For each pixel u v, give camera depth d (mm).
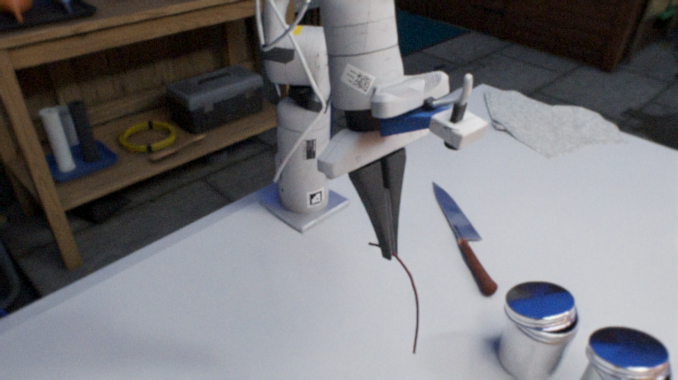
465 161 1147
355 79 483
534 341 641
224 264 853
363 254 885
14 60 1538
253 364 697
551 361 656
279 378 680
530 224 969
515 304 659
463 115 437
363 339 737
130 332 733
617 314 792
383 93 452
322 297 800
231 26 2533
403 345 731
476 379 689
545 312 635
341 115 3110
